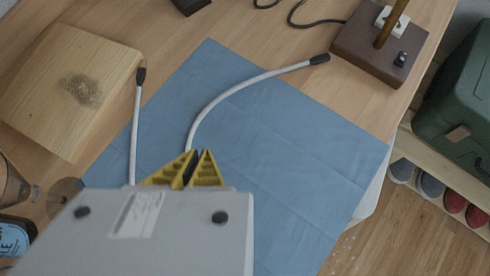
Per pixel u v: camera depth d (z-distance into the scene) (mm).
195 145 356
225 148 354
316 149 350
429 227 1134
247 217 95
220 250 81
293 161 345
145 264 76
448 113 604
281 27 419
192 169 163
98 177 346
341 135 355
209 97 380
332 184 334
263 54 403
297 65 384
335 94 377
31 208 334
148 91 387
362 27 388
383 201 1181
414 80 381
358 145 350
